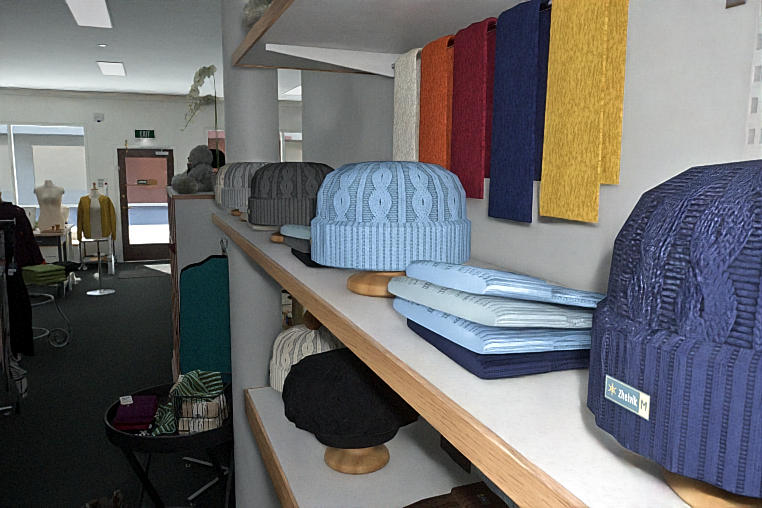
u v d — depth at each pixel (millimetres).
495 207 857
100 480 3502
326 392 1066
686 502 324
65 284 8244
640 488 344
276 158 2365
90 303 7879
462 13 976
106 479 3513
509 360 511
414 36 1154
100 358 5677
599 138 658
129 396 2765
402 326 684
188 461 3650
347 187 796
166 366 5470
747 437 247
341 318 718
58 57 7117
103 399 4697
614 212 844
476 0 898
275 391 1554
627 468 366
